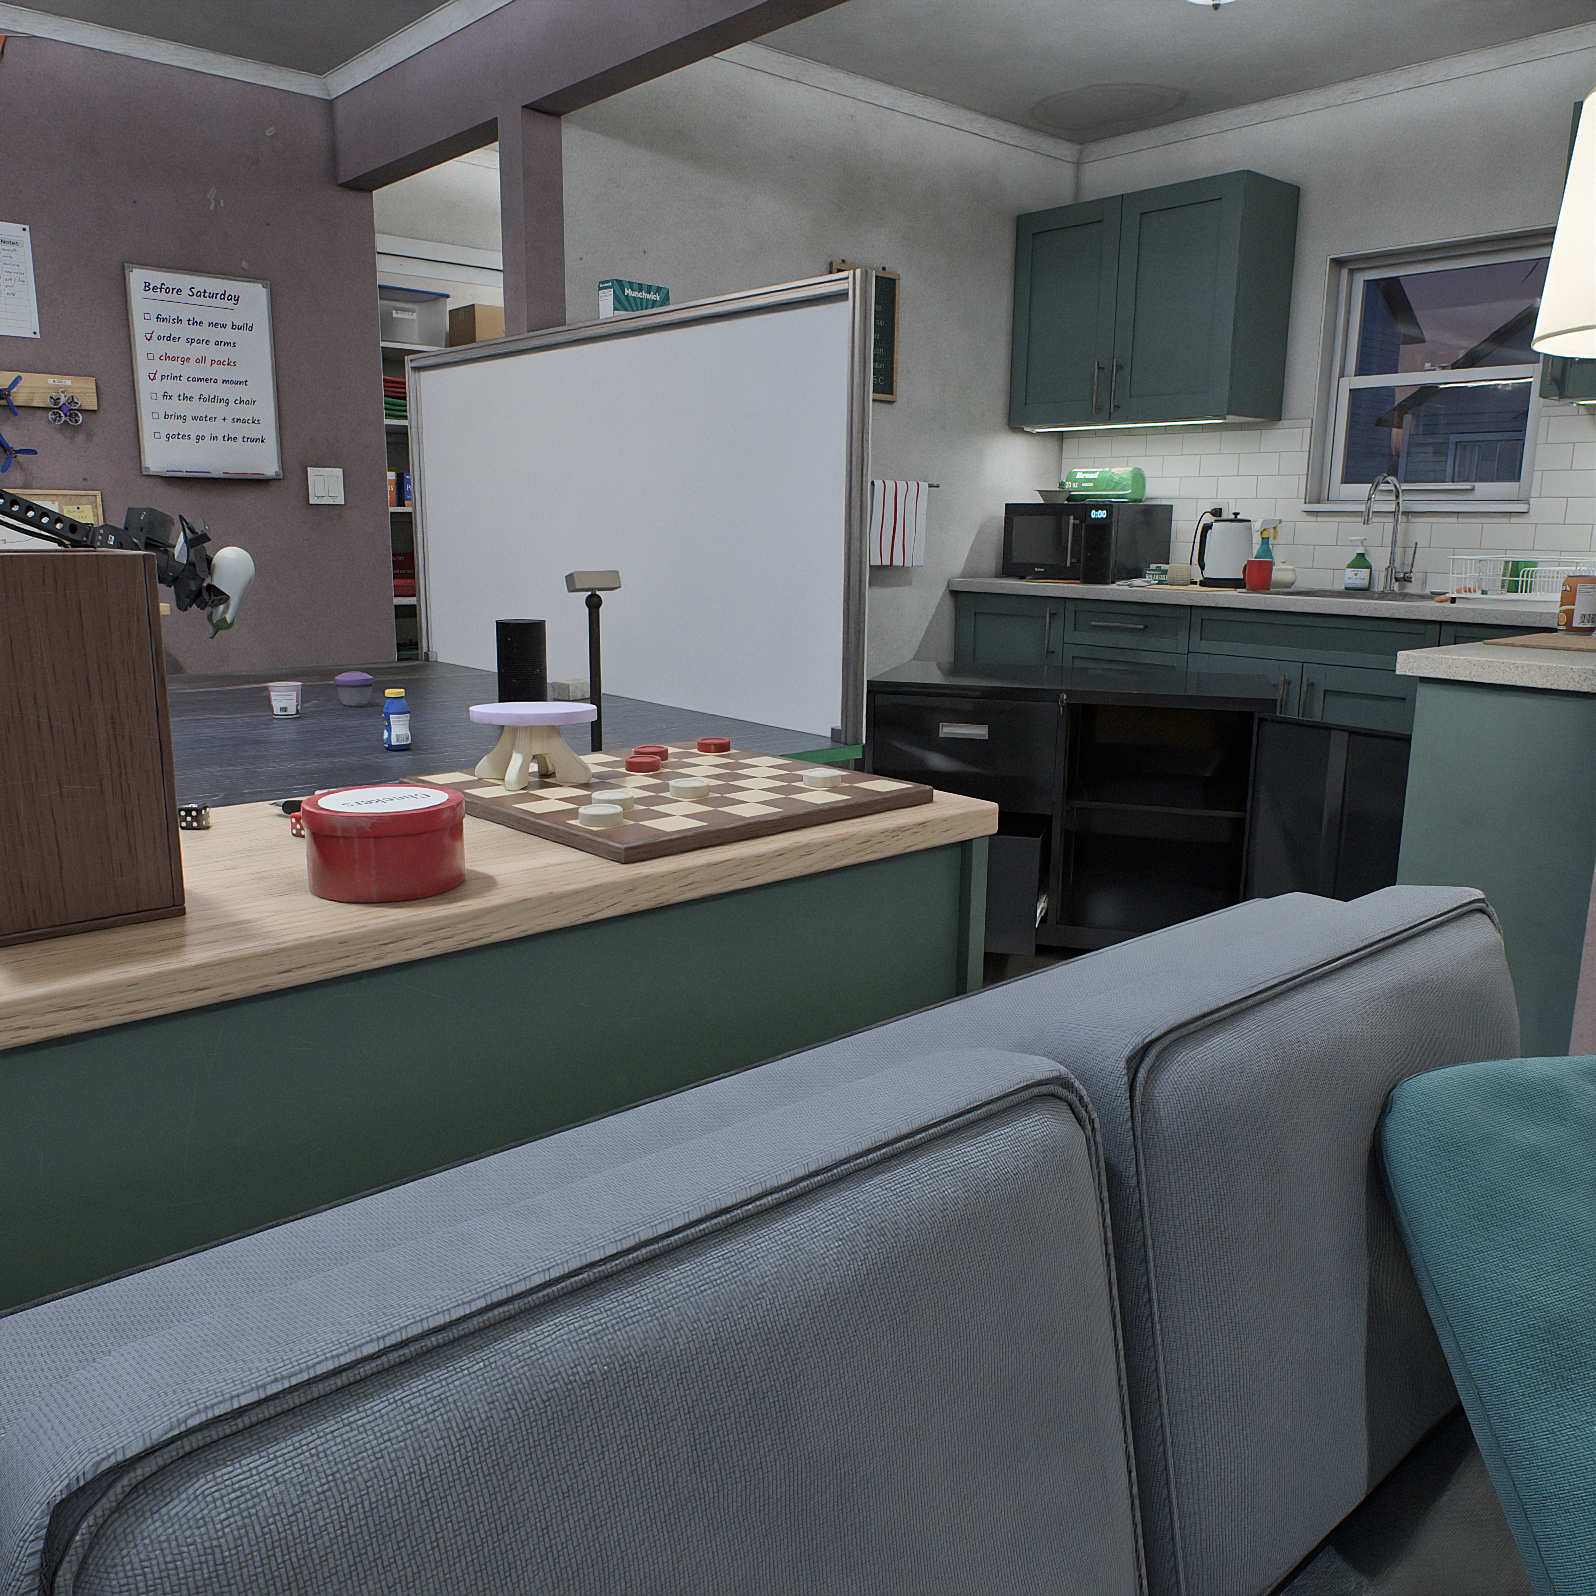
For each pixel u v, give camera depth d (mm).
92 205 3849
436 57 3724
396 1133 745
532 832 900
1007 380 4822
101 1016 618
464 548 3618
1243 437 4528
